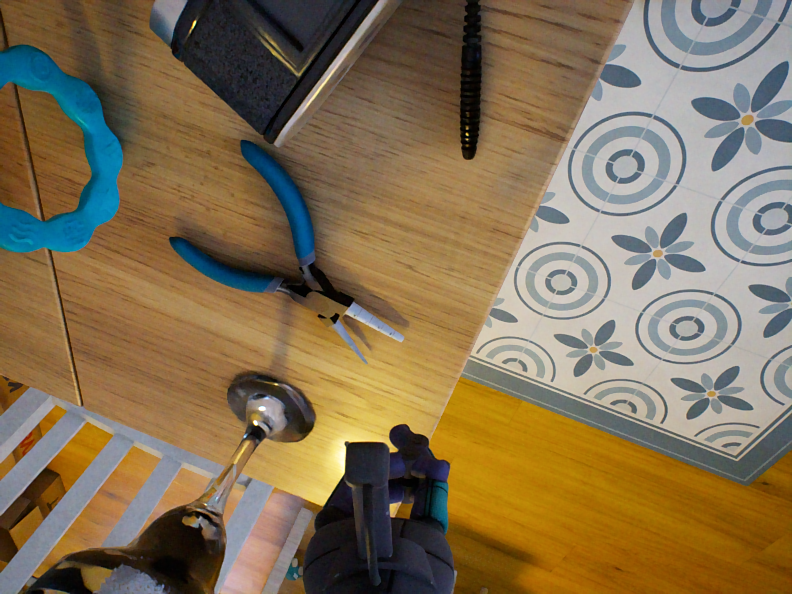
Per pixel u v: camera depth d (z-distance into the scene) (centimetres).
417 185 28.0
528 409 138.6
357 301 33.6
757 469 129.2
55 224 27.7
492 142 25.6
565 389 131.3
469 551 183.9
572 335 121.7
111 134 30.8
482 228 28.3
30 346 46.7
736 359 113.8
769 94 85.3
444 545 21.1
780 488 130.8
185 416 46.3
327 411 40.6
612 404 129.9
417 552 19.9
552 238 109.5
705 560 153.3
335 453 43.4
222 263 34.9
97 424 86.5
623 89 90.6
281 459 46.0
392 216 29.4
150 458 207.5
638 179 98.3
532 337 125.1
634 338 117.7
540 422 140.1
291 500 196.7
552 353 126.1
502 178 26.5
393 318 33.6
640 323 115.2
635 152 95.8
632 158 96.5
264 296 35.5
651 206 100.4
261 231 32.5
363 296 33.2
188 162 31.1
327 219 30.7
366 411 39.4
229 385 42.1
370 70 25.2
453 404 145.1
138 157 31.8
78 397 49.5
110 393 47.5
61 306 42.5
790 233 96.4
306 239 30.6
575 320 119.2
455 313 32.0
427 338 33.7
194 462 86.1
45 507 235.5
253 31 20.2
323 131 27.7
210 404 44.3
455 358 34.1
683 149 93.3
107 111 30.6
